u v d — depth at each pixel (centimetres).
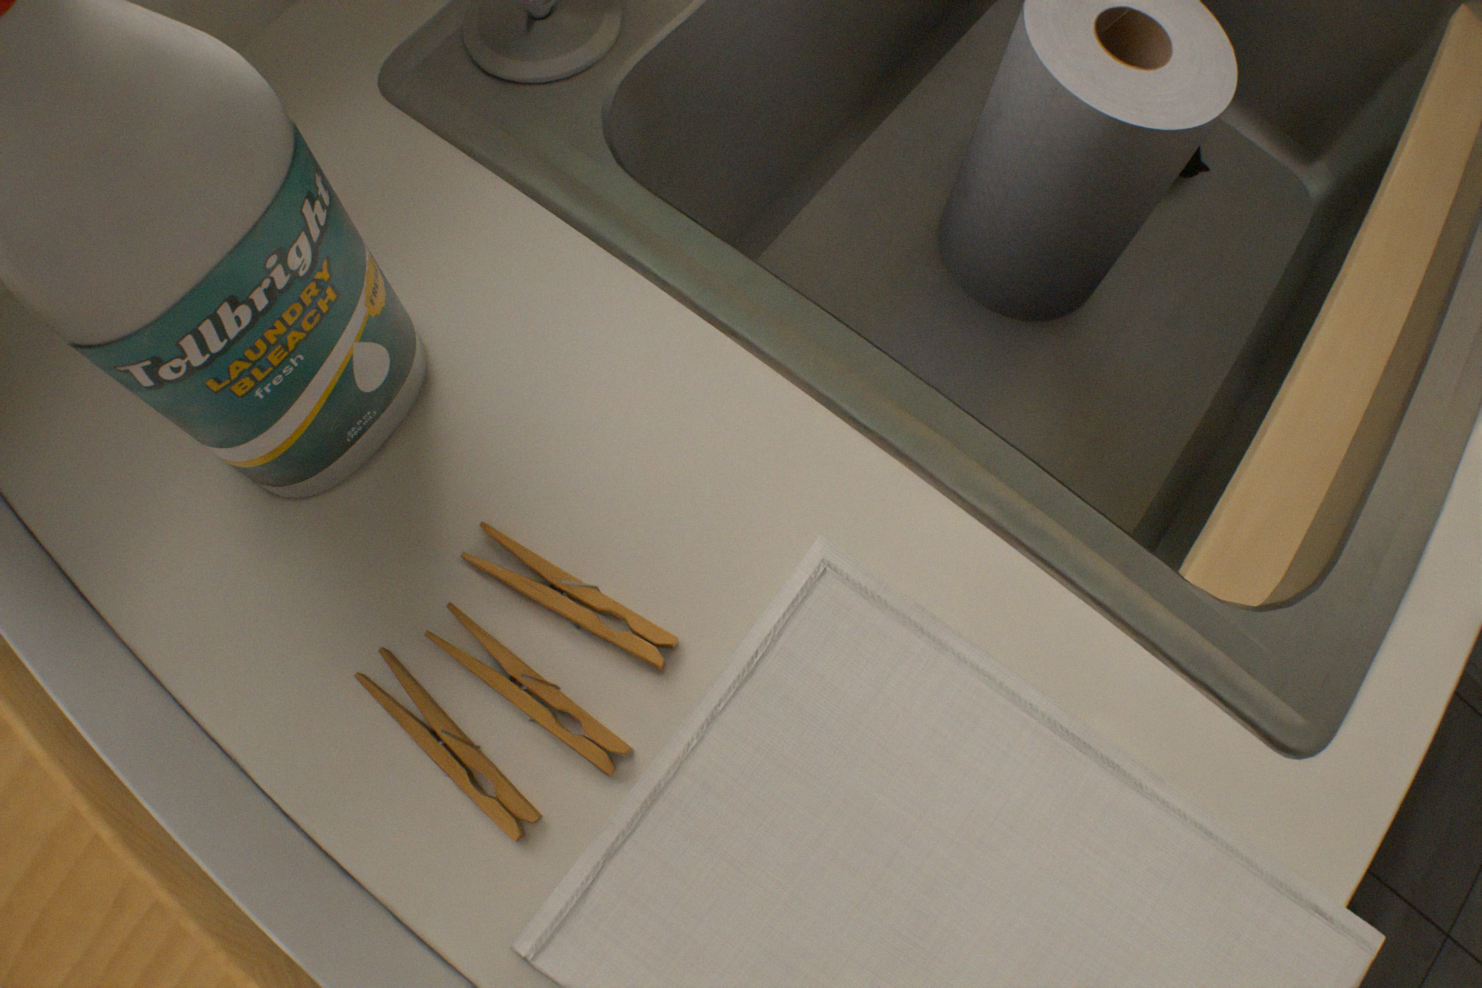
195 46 20.7
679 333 39.3
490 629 36.0
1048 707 34.8
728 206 63.4
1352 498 38.6
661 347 39.1
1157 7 48.5
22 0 15.7
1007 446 37.9
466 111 42.0
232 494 37.3
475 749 34.0
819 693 35.0
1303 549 40.3
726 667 35.2
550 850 33.8
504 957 32.7
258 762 34.4
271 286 25.8
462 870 33.5
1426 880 117.3
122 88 18.7
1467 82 49.5
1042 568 36.7
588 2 42.9
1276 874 33.0
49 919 21.4
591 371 38.8
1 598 28.7
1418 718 35.0
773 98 58.1
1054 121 49.2
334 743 34.7
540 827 34.0
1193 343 67.9
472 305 39.6
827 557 36.3
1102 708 35.3
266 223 24.1
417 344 37.0
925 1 68.3
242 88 21.9
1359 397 43.2
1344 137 67.5
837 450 38.0
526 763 34.7
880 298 68.5
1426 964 113.8
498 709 35.2
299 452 33.0
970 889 33.1
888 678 35.2
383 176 41.4
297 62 43.3
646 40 43.2
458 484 37.5
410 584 36.4
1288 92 68.4
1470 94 49.2
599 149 41.5
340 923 29.0
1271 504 41.6
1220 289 69.2
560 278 39.9
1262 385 63.2
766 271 39.9
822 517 37.3
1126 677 35.6
